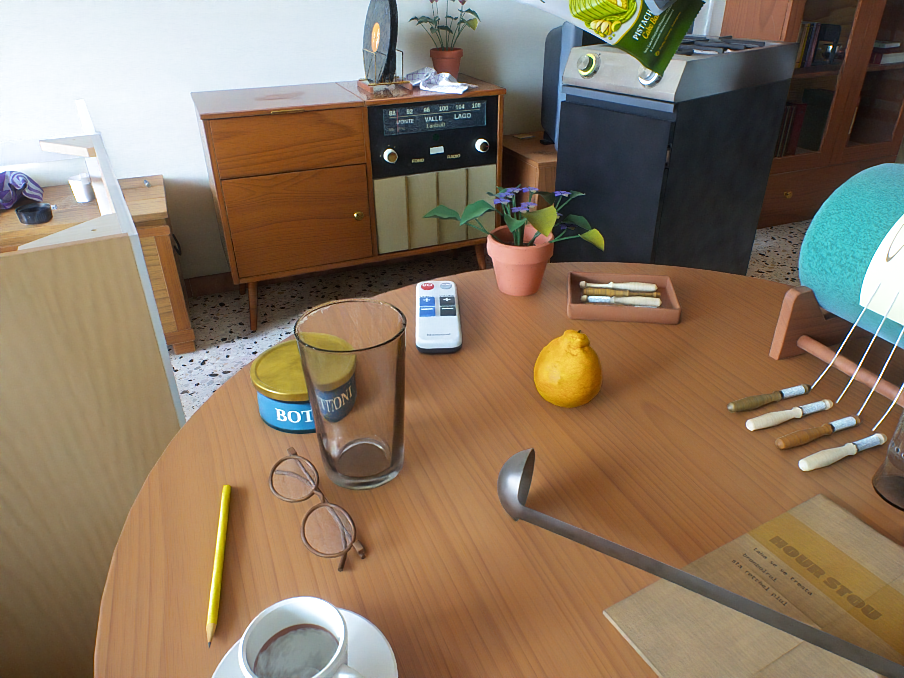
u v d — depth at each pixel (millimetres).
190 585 498
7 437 811
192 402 2005
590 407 688
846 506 562
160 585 498
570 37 2279
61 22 2086
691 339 807
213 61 2292
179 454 630
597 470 603
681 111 1774
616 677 431
